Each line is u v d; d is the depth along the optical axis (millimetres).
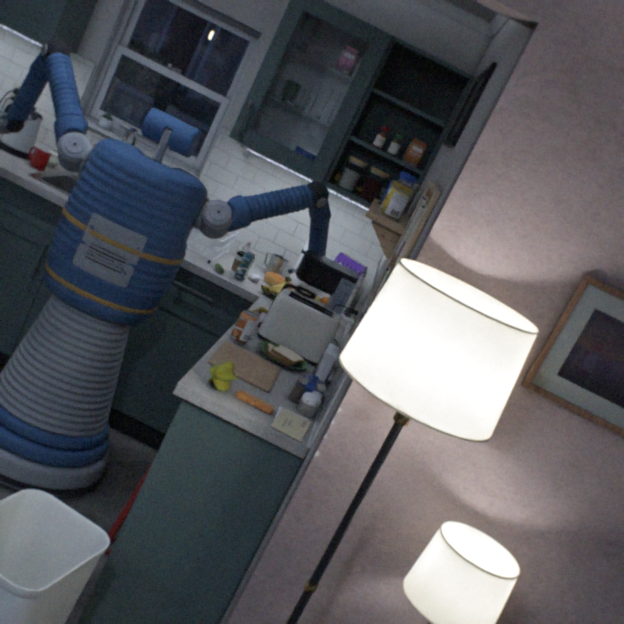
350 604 2233
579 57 1914
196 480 2533
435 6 4080
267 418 2519
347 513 1962
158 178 3072
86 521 2375
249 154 4310
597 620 2173
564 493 2116
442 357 1700
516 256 2014
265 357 3049
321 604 2242
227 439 2497
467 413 1733
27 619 2068
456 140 2751
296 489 2198
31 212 3900
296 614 2022
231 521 2547
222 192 4362
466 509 2150
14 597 2018
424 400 1712
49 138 4396
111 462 3799
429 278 1991
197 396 2459
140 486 2769
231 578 2584
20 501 2368
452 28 4103
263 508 2529
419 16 4107
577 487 2110
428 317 1707
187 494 2545
